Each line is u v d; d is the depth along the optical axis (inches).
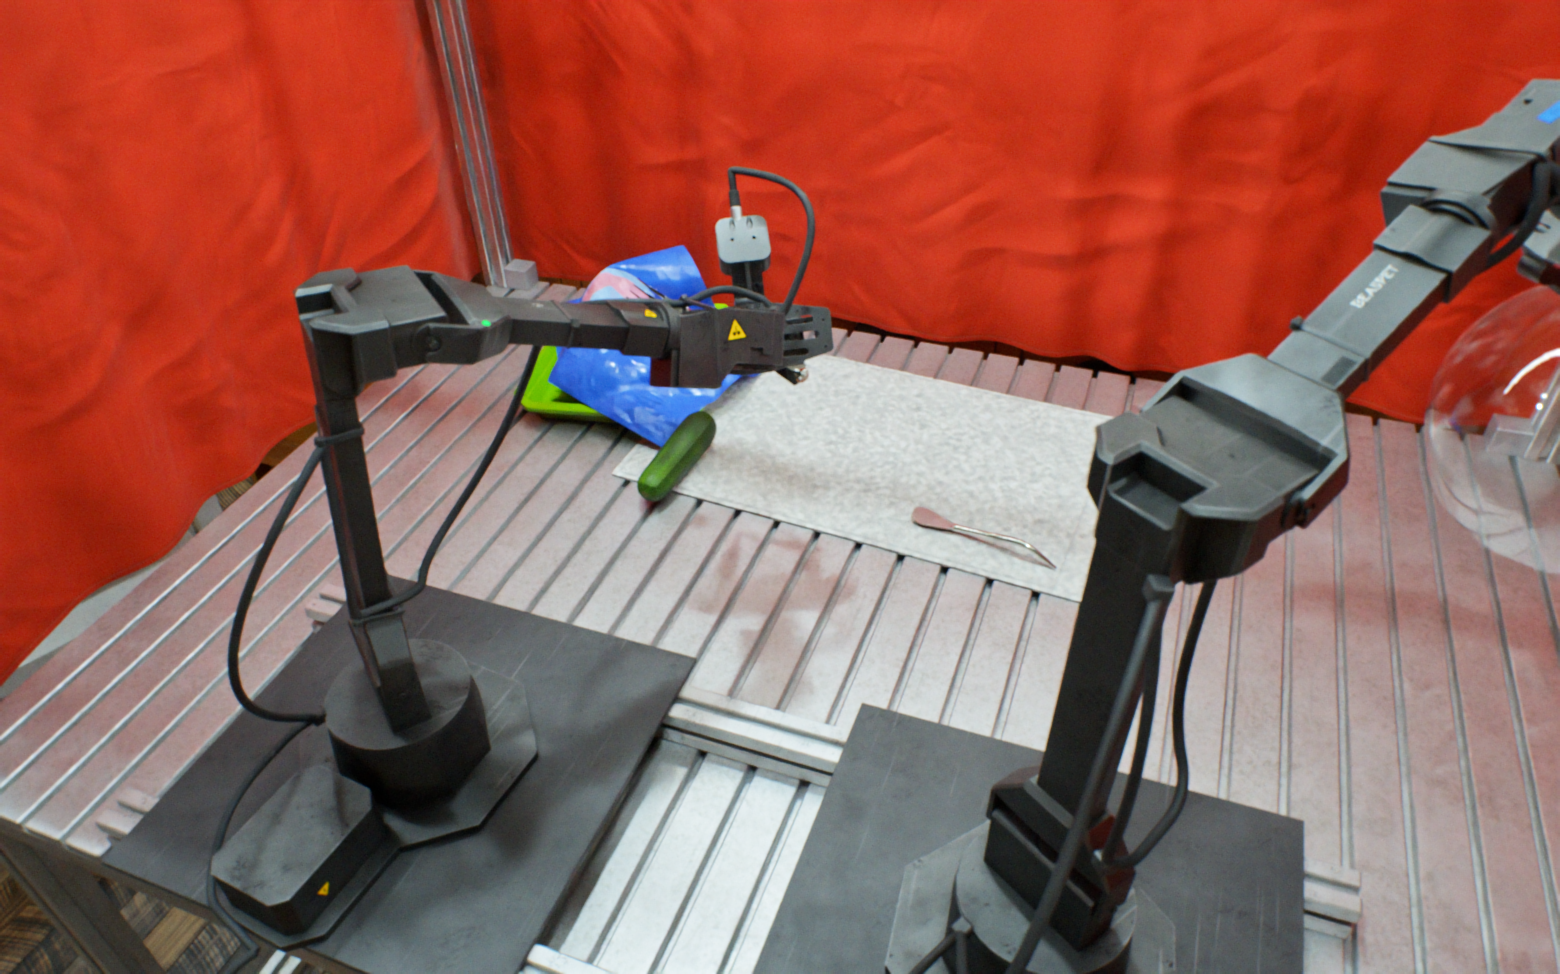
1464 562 46.34
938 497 50.98
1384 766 38.43
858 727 38.56
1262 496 20.31
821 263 62.63
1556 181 22.62
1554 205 26.15
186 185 48.30
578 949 34.39
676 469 51.44
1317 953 33.22
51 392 43.63
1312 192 50.12
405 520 51.52
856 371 59.73
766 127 58.58
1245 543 20.41
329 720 35.60
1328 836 36.35
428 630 43.19
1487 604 44.36
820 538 49.29
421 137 61.30
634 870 36.55
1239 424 22.90
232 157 49.51
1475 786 37.62
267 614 46.90
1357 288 23.22
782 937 32.50
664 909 35.36
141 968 51.18
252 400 54.67
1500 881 34.80
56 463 44.96
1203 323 56.13
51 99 41.53
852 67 54.82
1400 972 32.64
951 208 57.15
